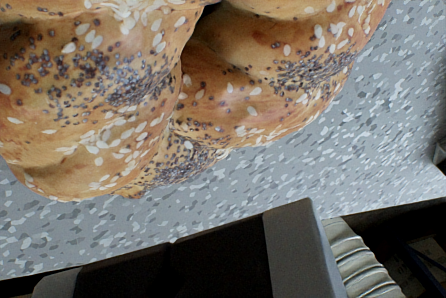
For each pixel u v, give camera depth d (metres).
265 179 0.210
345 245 2.200
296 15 0.115
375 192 0.273
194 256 0.058
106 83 0.096
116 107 0.101
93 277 0.061
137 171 0.121
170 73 0.111
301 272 0.052
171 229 0.202
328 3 0.113
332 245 2.191
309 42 0.116
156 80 0.102
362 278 2.121
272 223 0.058
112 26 0.092
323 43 0.117
